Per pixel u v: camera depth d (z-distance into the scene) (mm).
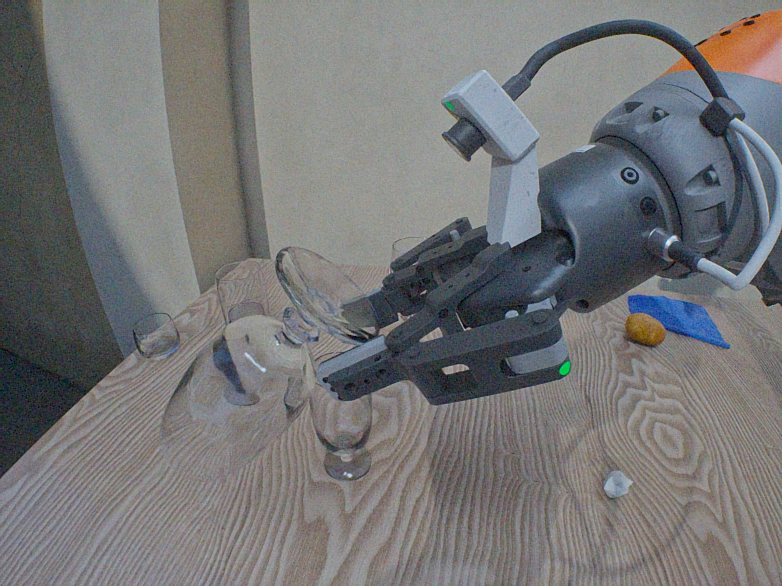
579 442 434
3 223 1078
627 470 378
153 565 279
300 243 1130
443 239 213
